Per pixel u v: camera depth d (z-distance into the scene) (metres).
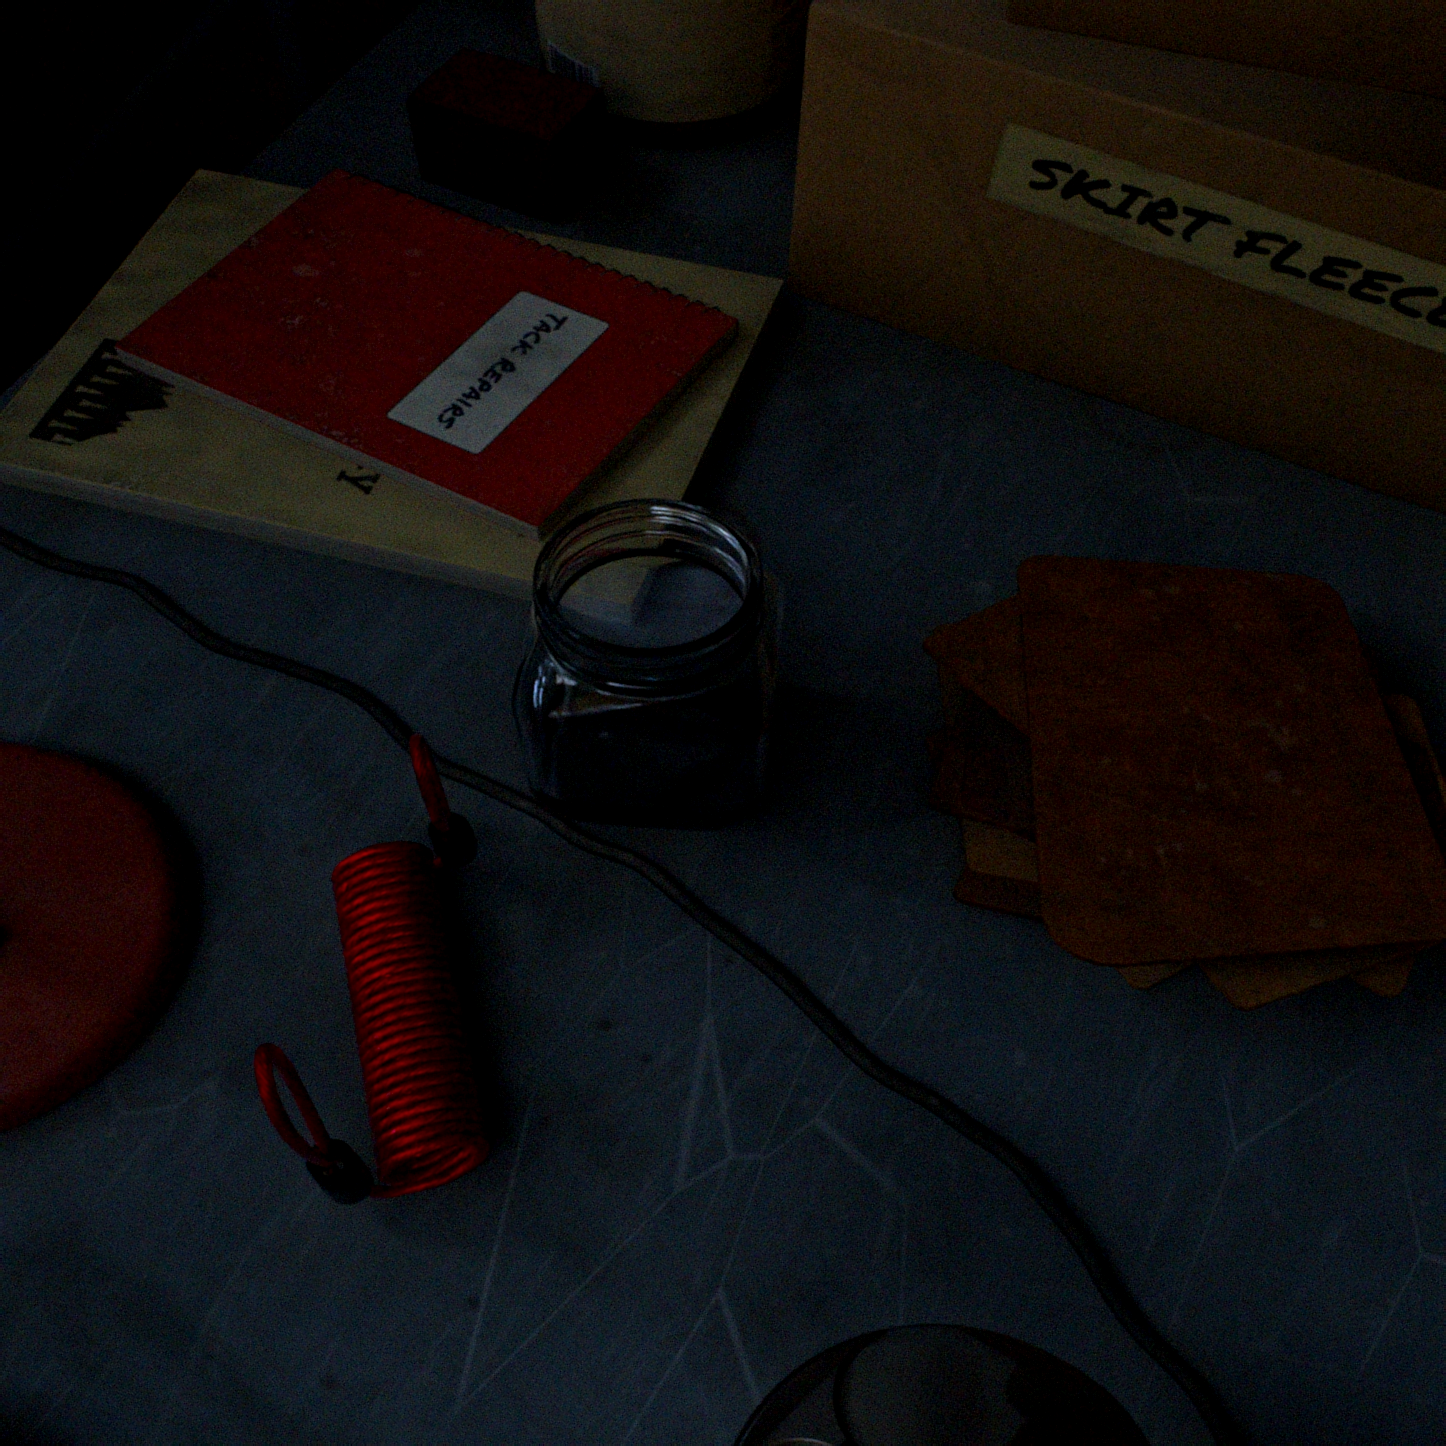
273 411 0.662
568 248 0.735
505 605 0.642
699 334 0.689
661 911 0.568
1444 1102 0.532
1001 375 0.715
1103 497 0.676
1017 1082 0.535
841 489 0.677
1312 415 0.659
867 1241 0.506
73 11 1.266
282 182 0.783
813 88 0.636
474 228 0.725
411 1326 0.490
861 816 0.590
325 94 0.821
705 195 0.780
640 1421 0.476
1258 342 0.640
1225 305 0.632
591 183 0.778
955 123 0.619
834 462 0.686
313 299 0.699
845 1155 0.521
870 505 0.673
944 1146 0.523
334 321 0.691
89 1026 0.521
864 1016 0.547
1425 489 0.665
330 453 0.665
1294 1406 0.480
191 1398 0.479
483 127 0.734
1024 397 0.708
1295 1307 0.496
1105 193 0.613
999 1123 0.527
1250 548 0.662
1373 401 0.638
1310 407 0.656
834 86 0.631
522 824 0.587
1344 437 0.661
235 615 0.638
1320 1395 0.482
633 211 0.773
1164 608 0.589
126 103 1.141
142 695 0.617
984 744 0.578
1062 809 0.535
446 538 0.641
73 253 1.571
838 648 0.632
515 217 0.770
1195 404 0.684
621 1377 0.483
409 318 0.693
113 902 0.542
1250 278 0.615
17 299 1.692
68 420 0.674
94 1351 0.486
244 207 0.749
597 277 0.708
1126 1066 0.538
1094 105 0.584
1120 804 0.538
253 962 0.556
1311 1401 0.481
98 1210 0.509
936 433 0.695
